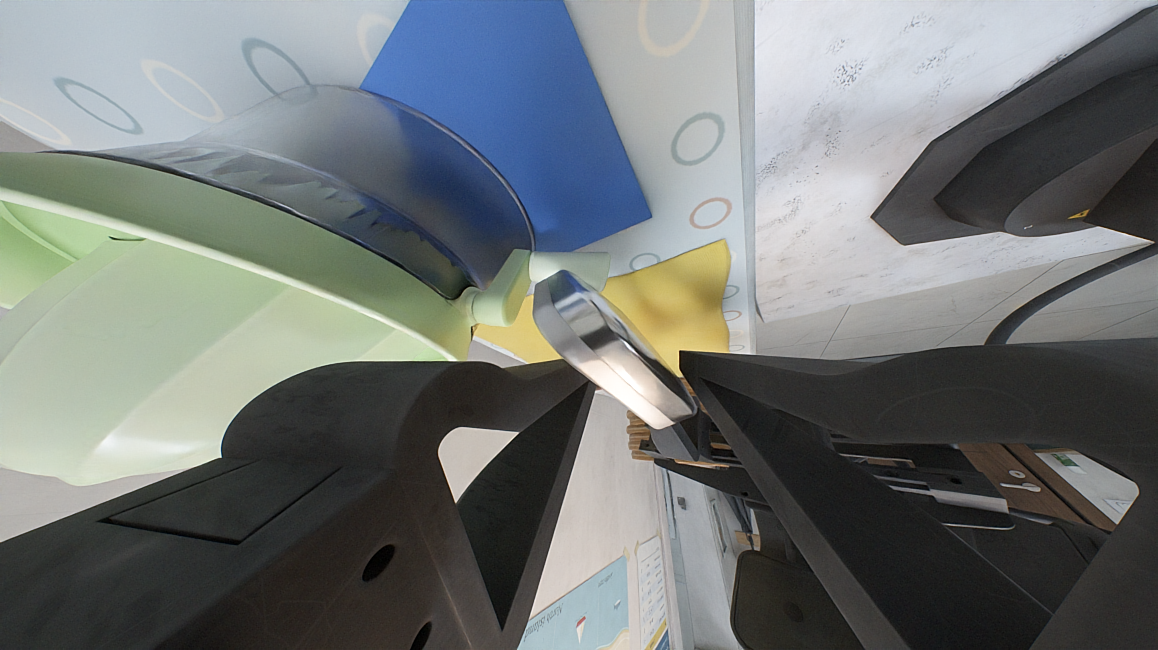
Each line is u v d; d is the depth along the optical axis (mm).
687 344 322
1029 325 1323
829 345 1681
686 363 79
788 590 107
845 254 325
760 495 131
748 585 114
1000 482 1441
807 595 103
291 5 89
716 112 109
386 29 93
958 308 1233
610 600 485
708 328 280
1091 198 186
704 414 162
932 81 179
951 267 333
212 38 98
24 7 94
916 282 363
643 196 142
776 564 118
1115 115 160
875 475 98
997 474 1463
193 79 110
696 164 128
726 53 93
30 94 119
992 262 321
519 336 334
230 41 99
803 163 232
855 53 170
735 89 102
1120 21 151
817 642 90
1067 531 115
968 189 220
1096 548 109
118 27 97
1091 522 1239
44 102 122
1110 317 1219
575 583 424
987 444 1550
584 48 94
